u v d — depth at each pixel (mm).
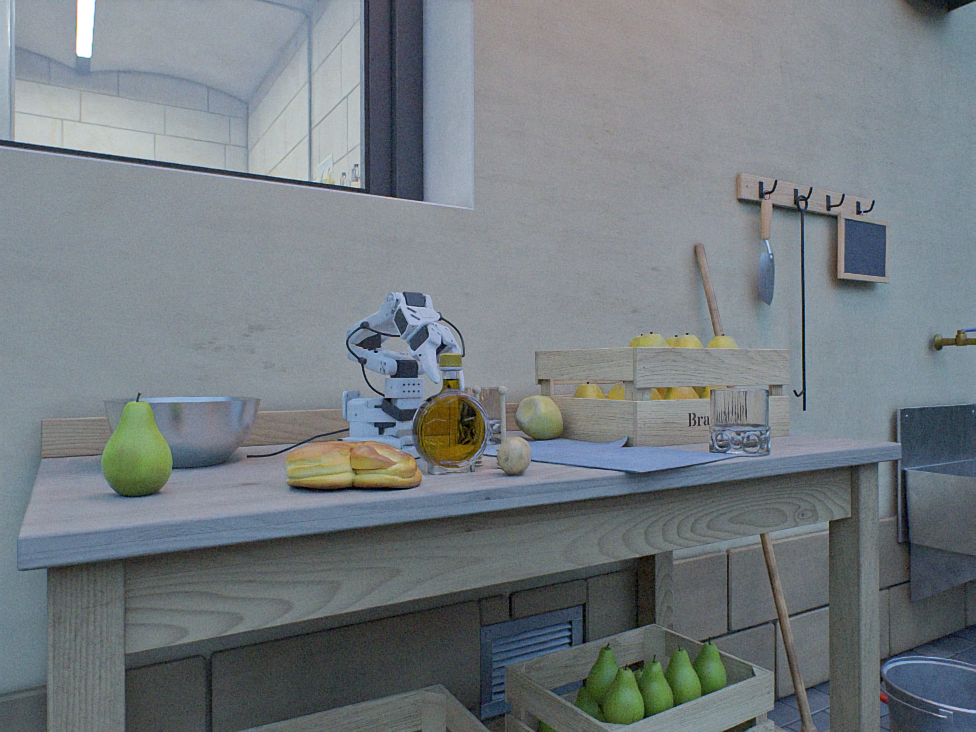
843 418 2188
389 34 1705
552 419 1270
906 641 2334
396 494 752
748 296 1961
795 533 2064
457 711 1176
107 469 724
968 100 2596
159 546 623
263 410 1276
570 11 1642
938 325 2481
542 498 838
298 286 1310
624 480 905
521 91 1570
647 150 1766
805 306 2092
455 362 893
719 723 1215
